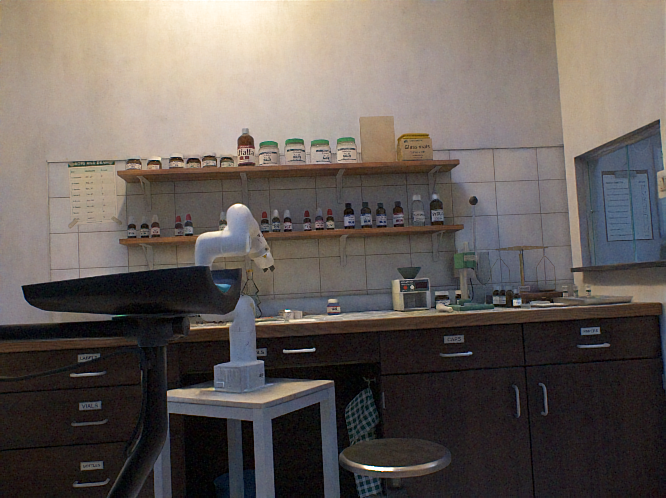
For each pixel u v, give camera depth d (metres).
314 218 2.520
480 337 1.958
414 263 2.544
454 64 2.615
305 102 2.548
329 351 1.913
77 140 2.457
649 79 2.016
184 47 2.518
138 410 1.852
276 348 1.900
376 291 2.523
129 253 2.446
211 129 2.506
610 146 2.335
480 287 2.562
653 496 1.974
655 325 2.011
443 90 2.603
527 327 1.973
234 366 1.714
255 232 1.931
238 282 0.600
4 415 1.818
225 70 2.527
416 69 2.599
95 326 0.580
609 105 2.263
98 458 1.833
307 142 2.538
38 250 2.416
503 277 2.574
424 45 2.609
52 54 2.470
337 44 2.576
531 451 1.950
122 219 2.452
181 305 0.539
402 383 1.927
